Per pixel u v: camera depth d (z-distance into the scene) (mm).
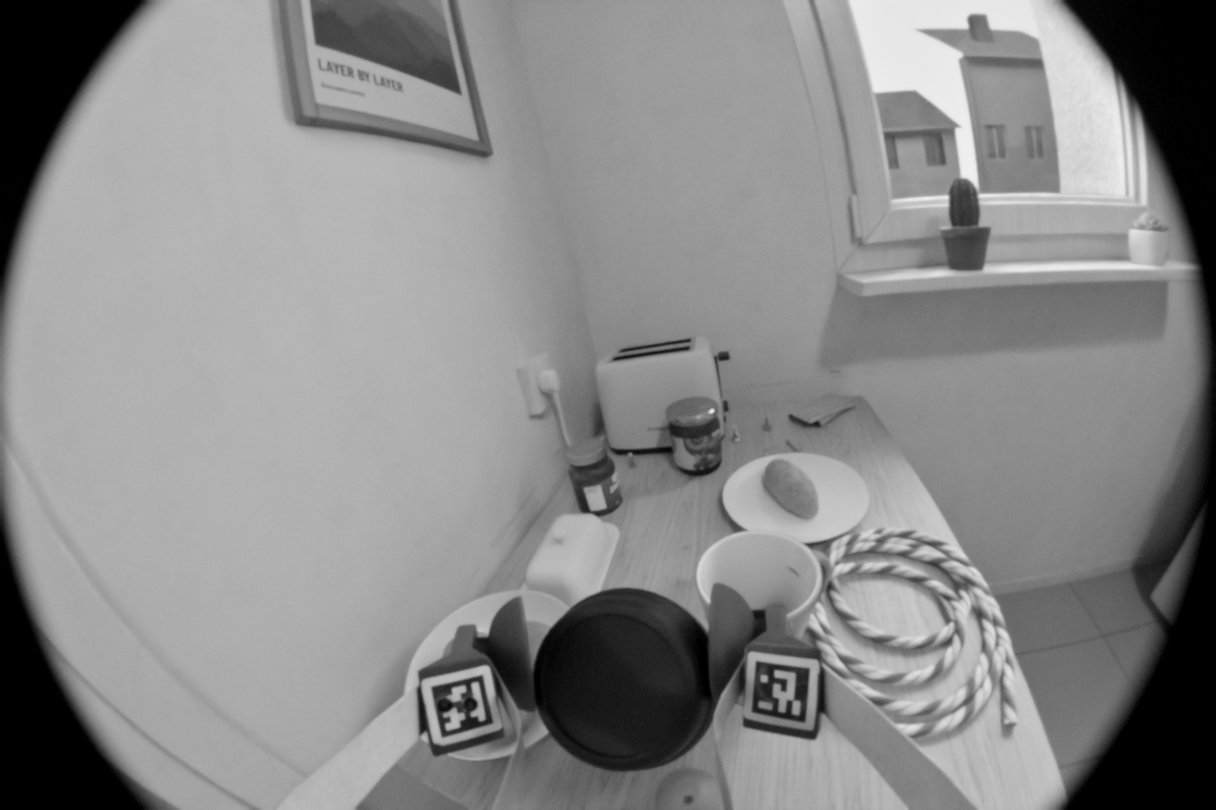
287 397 260
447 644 303
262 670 197
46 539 83
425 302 417
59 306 100
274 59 209
